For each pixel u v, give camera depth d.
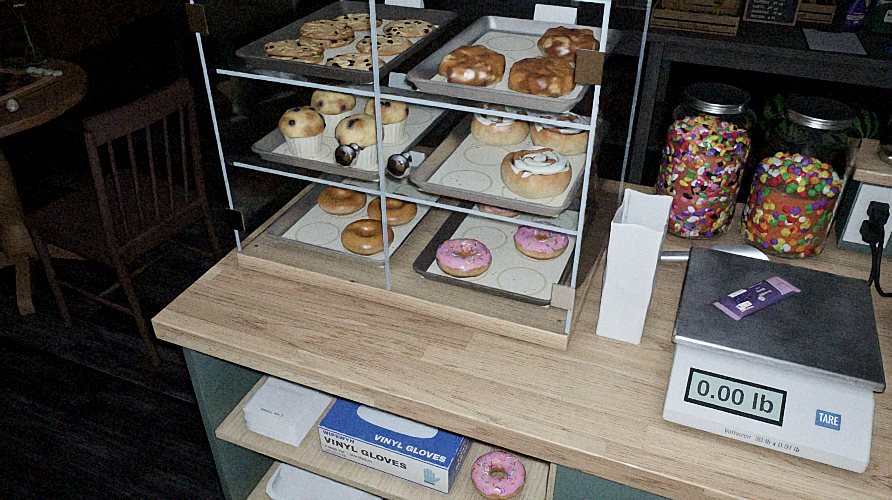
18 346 2.412
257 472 1.447
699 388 0.898
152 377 2.285
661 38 2.940
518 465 1.159
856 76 2.775
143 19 5.665
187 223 2.340
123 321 2.525
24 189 3.359
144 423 2.120
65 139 3.835
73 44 5.007
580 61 0.792
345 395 1.002
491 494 1.124
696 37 2.892
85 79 2.483
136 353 2.382
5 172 2.522
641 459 0.864
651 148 3.313
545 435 0.897
